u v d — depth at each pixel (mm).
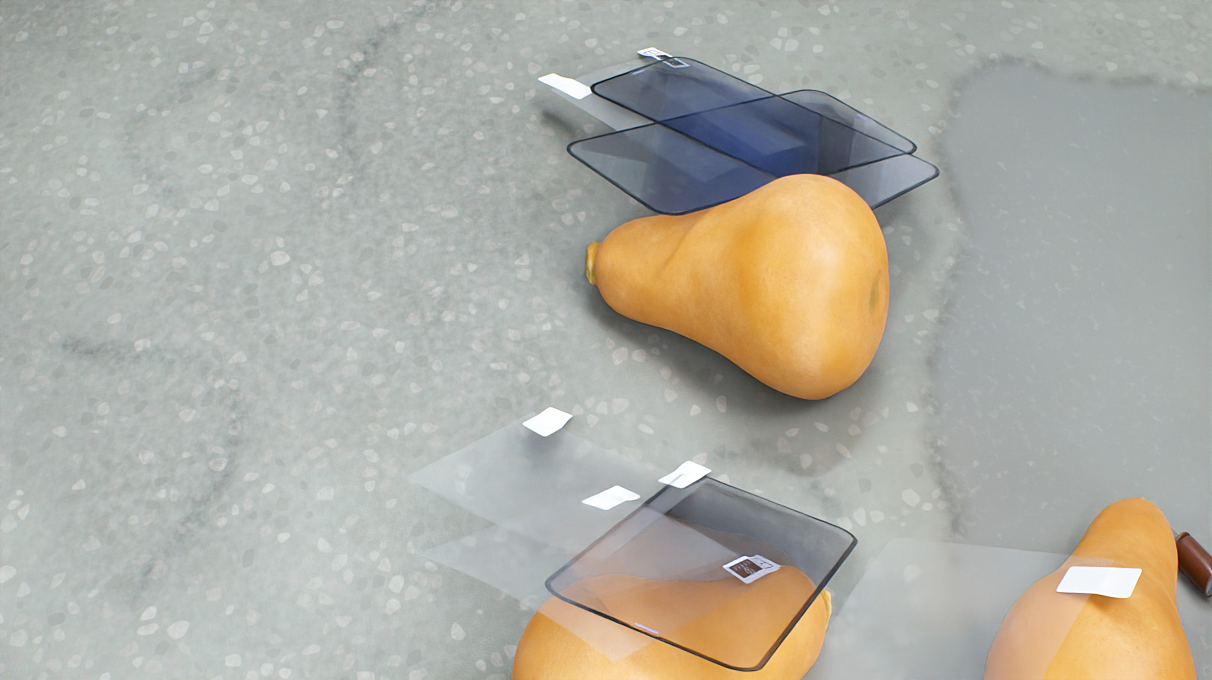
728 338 627
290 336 671
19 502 622
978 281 690
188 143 740
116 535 613
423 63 771
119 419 646
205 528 615
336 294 685
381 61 772
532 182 723
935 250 700
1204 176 729
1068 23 792
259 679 577
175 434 641
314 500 623
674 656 505
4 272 694
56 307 681
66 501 622
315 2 800
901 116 750
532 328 673
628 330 673
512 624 591
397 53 776
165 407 649
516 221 709
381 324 675
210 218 711
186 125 747
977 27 789
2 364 663
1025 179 726
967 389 655
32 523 616
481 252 698
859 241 609
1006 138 742
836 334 610
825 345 609
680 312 641
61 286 688
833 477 629
